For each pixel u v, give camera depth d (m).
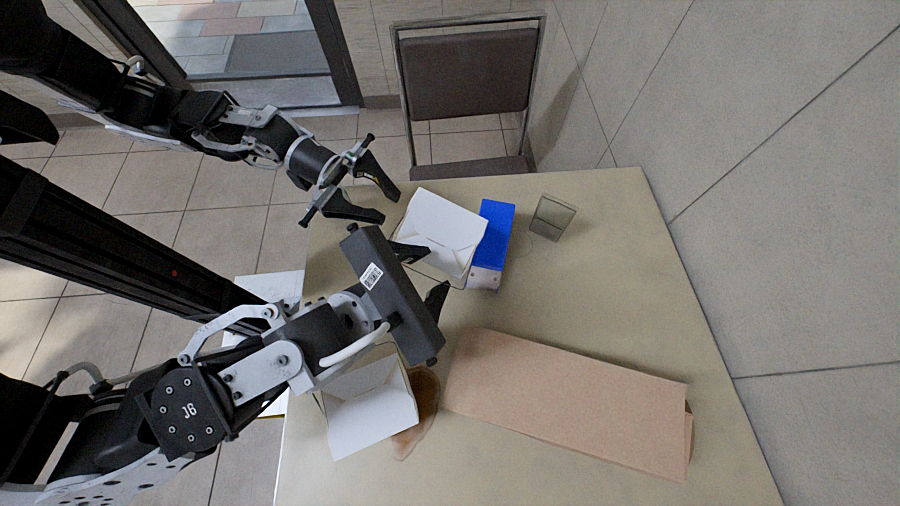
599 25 0.882
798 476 0.449
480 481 0.468
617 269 0.613
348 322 0.309
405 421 0.405
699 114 0.571
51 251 0.319
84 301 1.356
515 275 0.608
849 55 0.361
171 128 0.446
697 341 0.555
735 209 0.515
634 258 0.624
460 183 0.701
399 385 0.426
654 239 0.642
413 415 0.407
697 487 0.465
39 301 1.356
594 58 0.922
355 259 0.275
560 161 1.235
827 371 0.405
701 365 0.538
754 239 0.487
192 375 0.234
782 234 0.446
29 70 0.326
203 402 0.234
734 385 0.541
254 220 1.530
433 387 0.522
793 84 0.419
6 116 0.269
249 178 1.638
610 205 0.677
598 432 0.427
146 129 0.448
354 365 0.537
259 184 1.622
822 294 0.404
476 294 0.591
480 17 0.761
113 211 1.551
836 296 0.390
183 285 0.468
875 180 0.347
